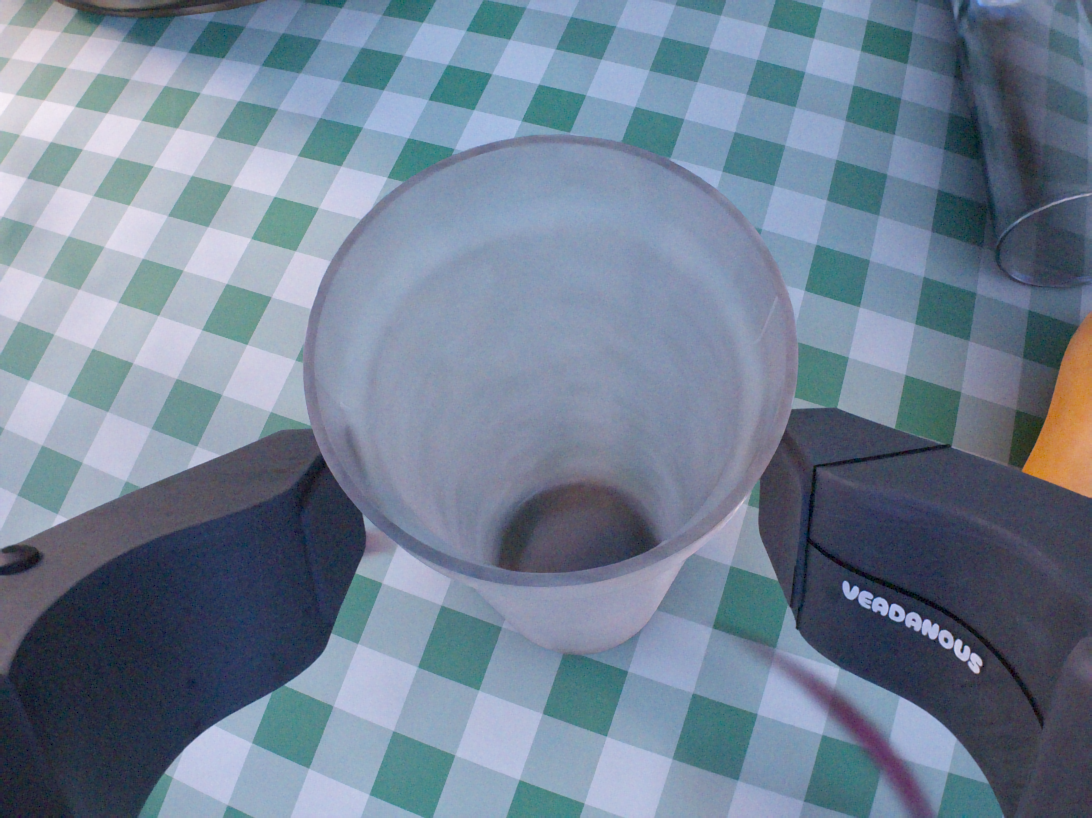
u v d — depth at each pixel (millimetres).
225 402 248
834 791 200
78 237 275
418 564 227
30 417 250
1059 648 58
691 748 206
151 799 207
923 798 197
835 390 239
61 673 61
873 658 81
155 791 208
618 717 210
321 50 299
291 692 216
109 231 275
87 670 65
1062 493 72
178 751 77
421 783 206
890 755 201
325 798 206
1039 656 61
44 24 319
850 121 274
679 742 207
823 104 277
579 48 292
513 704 213
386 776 207
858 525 78
